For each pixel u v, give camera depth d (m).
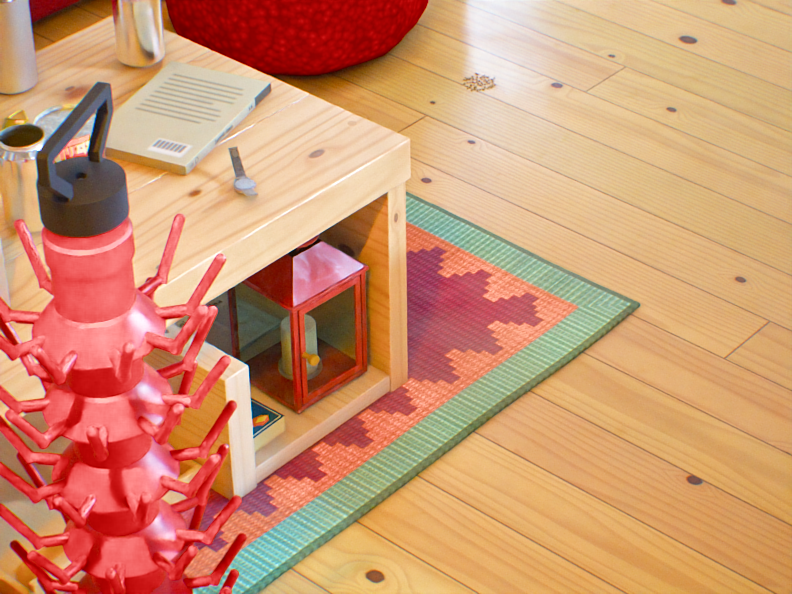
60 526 2.567
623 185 3.239
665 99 3.460
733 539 2.557
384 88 3.501
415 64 3.569
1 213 2.463
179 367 1.817
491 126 3.393
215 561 2.527
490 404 2.777
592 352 2.880
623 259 3.069
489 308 2.959
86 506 1.783
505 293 2.990
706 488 2.638
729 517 2.591
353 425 2.744
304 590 2.492
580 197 3.211
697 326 2.928
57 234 1.658
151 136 2.578
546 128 3.385
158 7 2.715
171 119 2.612
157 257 2.381
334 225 2.718
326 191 2.502
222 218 2.447
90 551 1.846
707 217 3.160
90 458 1.793
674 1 3.756
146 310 1.735
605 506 2.612
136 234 2.421
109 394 1.748
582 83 3.508
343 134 2.604
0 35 2.639
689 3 3.749
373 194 2.579
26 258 2.383
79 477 1.802
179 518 1.895
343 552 2.548
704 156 3.308
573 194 3.219
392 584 2.499
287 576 2.513
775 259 3.064
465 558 2.536
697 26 3.675
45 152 1.583
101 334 1.703
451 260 3.061
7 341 1.698
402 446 2.706
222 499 2.623
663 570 2.512
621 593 2.480
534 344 2.887
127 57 2.738
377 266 2.695
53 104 2.678
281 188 2.501
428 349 2.880
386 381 2.783
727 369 2.844
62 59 2.778
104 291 1.688
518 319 2.936
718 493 2.629
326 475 2.659
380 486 2.641
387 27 3.472
